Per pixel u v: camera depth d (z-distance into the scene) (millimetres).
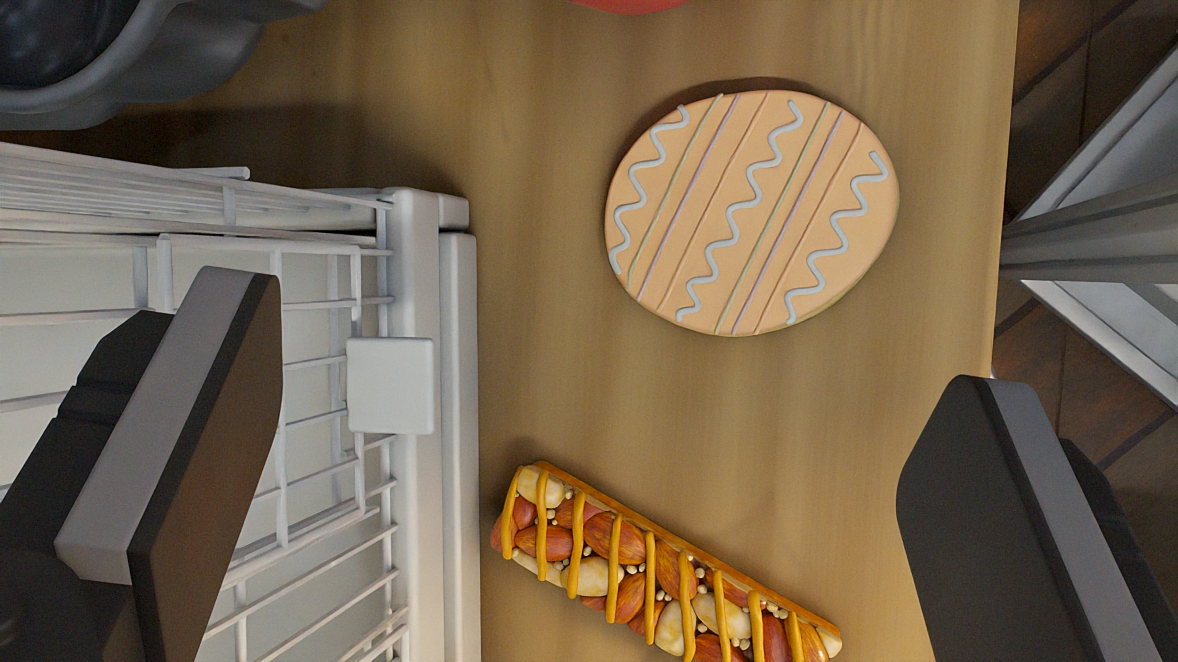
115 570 75
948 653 102
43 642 66
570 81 334
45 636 67
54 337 380
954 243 309
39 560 71
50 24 374
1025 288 1010
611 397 338
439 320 321
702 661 321
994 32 302
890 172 304
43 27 374
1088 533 91
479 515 352
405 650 292
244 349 93
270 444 112
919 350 313
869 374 317
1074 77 1097
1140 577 94
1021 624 90
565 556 331
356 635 358
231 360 90
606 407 338
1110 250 553
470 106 343
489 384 348
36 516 79
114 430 82
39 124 317
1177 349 954
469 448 336
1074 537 90
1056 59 1100
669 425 334
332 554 358
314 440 357
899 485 120
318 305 241
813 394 322
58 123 324
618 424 338
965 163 307
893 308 314
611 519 326
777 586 328
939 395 313
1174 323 951
